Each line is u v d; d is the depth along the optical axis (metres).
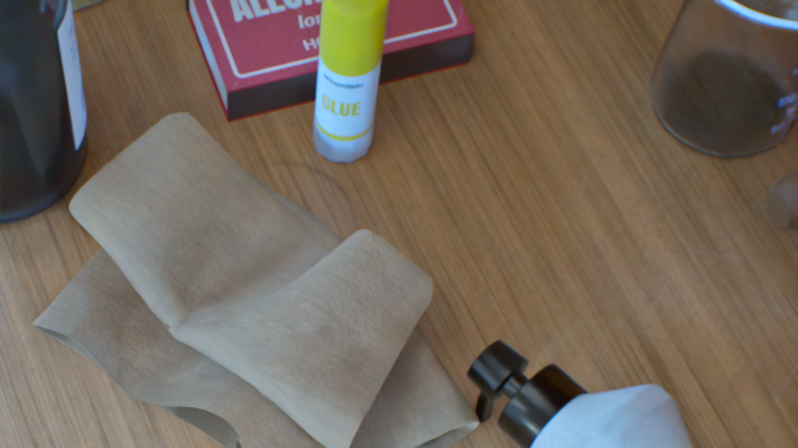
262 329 0.599
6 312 0.652
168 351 0.642
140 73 0.706
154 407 0.632
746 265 0.660
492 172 0.682
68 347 0.644
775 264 0.661
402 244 0.666
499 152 0.686
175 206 0.648
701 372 0.638
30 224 0.671
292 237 0.652
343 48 0.616
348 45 0.614
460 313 0.651
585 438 0.548
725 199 0.675
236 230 0.652
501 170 0.682
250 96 0.682
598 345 0.644
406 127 0.693
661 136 0.690
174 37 0.715
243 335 0.603
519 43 0.713
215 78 0.700
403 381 0.622
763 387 0.635
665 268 0.660
